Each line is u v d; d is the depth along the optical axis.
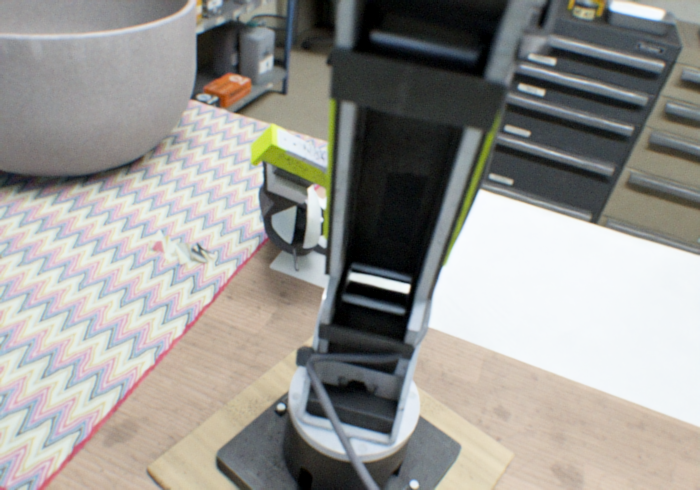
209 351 0.533
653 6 1.968
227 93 2.654
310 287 0.622
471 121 0.201
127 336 0.532
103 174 0.736
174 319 0.557
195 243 0.652
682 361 0.612
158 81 0.658
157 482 0.425
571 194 2.032
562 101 1.866
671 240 1.975
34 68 0.562
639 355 0.609
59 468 0.425
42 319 0.534
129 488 0.422
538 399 0.543
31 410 0.459
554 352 0.595
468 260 0.700
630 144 1.864
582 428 0.524
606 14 1.801
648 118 1.806
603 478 0.485
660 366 0.601
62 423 0.454
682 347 0.629
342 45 0.190
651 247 0.774
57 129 0.611
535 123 1.937
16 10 0.811
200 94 2.606
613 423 0.533
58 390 0.477
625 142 1.866
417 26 0.229
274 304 0.594
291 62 3.640
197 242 0.627
